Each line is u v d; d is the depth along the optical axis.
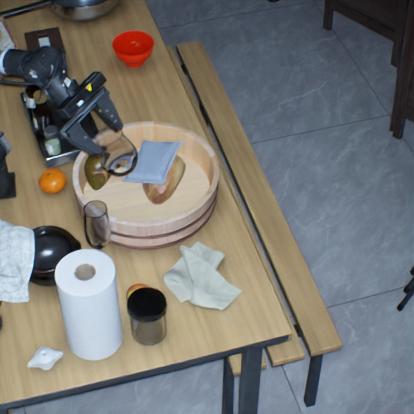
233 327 2.162
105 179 2.403
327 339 2.504
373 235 3.322
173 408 2.880
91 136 2.591
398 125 3.599
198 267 2.248
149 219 2.359
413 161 3.564
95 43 2.876
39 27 2.942
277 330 2.152
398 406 2.854
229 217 2.386
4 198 2.447
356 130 3.685
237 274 2.264
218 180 2.348
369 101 3.798
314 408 2.863
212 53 4.025
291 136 3.670
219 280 2.245
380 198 3.440
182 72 3.256
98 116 2.652
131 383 2.944
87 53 2.844
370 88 3.852
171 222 2.257
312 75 3.914
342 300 3.136
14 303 2.222
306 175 3.527
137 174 2.339
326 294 3.155
